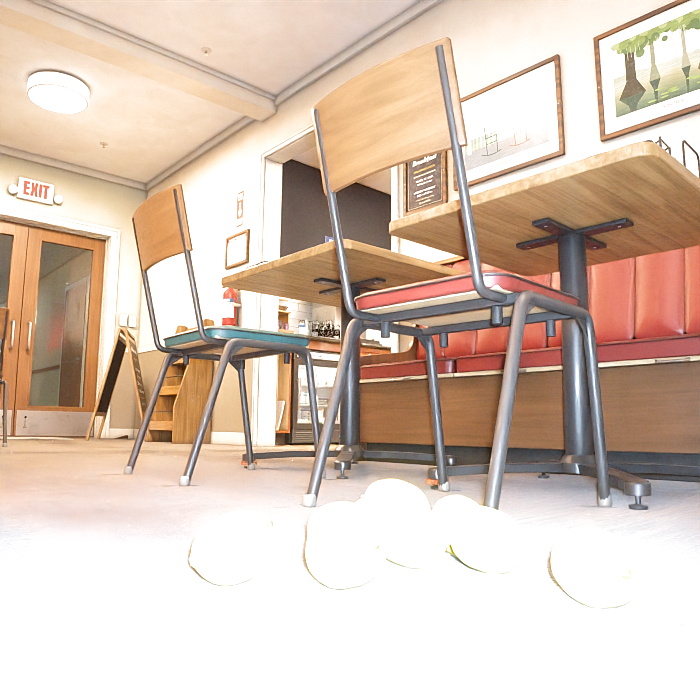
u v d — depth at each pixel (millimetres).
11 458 2643
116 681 392
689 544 870
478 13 3365
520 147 3070
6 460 2506
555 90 2943
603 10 2793
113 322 6264
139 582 646
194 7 3752
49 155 5889
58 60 4301
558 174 1353
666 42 2546
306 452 2334
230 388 4967
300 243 5977
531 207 1532
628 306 2420
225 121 5234
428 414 2623
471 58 3376
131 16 3830
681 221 1608
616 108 2698
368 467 2488
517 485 1770
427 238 1803
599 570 537
